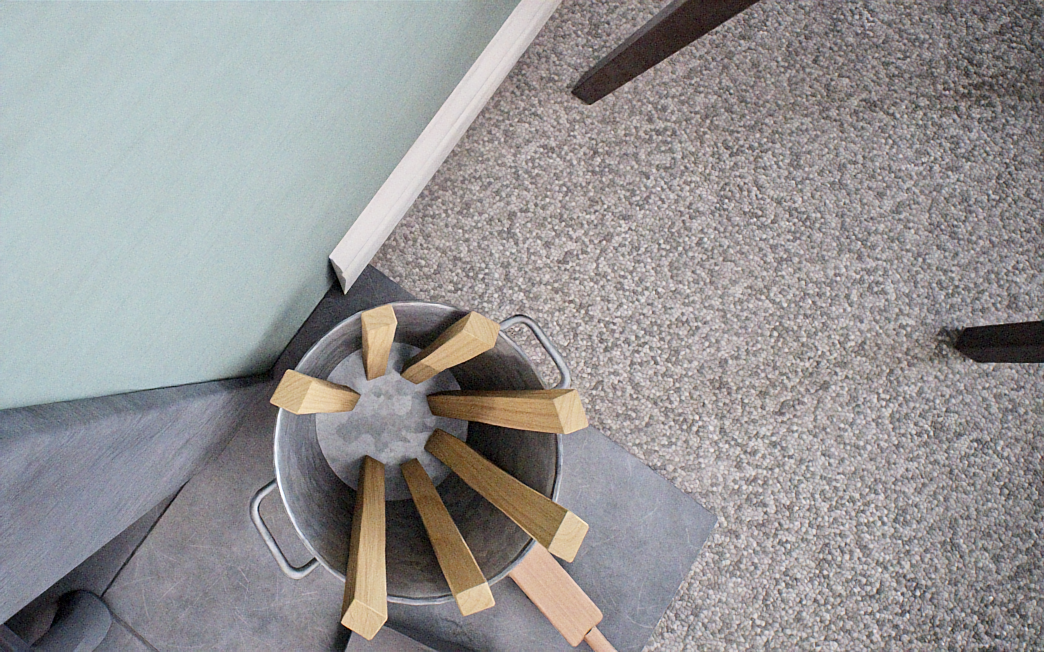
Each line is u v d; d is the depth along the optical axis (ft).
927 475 1.689
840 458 1.696
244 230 0.597
